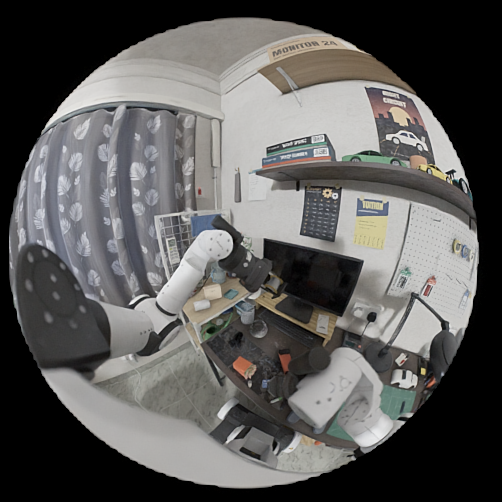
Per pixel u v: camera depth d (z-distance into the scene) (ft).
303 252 1.878
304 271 1.939
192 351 3.710
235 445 0.399
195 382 2.691
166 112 1.562
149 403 1.712
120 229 1.749
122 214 1.824
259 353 1.705
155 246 2.369
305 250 1.847
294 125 1.657
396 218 1.085
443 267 0.510
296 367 0.512
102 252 1.618
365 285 1.604
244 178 2.832
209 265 3.860
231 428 1.326
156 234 2.356
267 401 1.015
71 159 0.722
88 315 0.215
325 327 1.756
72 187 0.966
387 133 0.719
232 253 1.076
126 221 1.951
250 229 3.140
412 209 0.838
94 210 1.359
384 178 0.914
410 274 0.970
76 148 0.712
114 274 1.872
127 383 2.014
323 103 1.141
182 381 2.650
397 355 0.950
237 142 2.635
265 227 2.809
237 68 1.429
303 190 2.004
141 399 1.730
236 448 0.359
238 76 1.677
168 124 1.690
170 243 2.309
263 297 2.623
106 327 0.316
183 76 1.379
